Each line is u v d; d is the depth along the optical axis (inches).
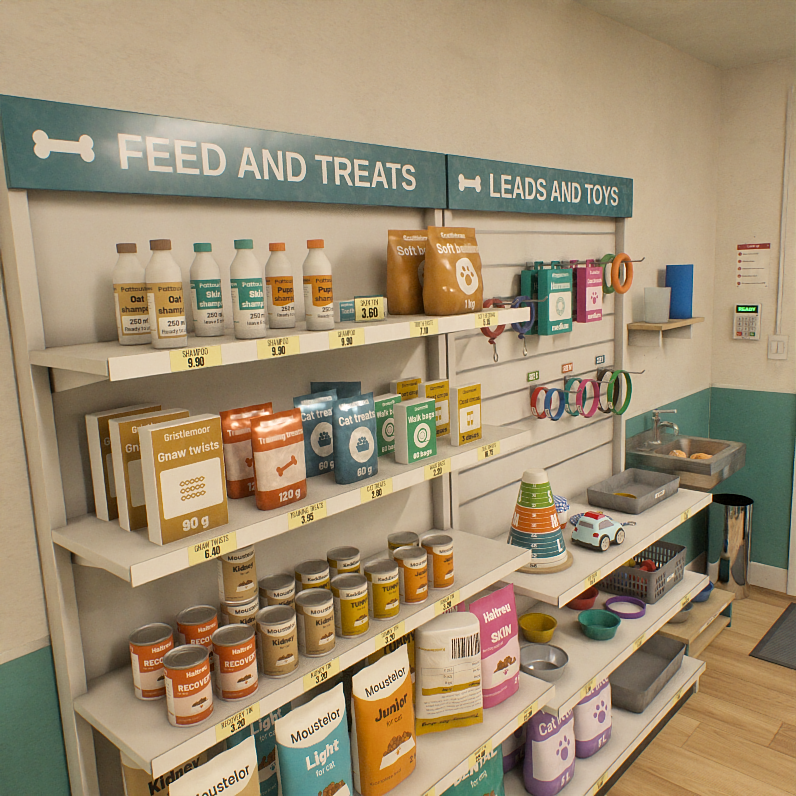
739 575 139.51
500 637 72.79
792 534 139.91
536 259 93.56
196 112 58.12
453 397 67.63
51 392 49.63
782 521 141.38
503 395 90.74
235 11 59.88
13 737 51.99
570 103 98.78
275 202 62.83
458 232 68.05
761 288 137.55
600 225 105.03
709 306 142.62
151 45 54.90
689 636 115.56
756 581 146.25
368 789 60.69
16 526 50.86
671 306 122.01
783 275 134.63
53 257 49.71
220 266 59.40
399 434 62.74
